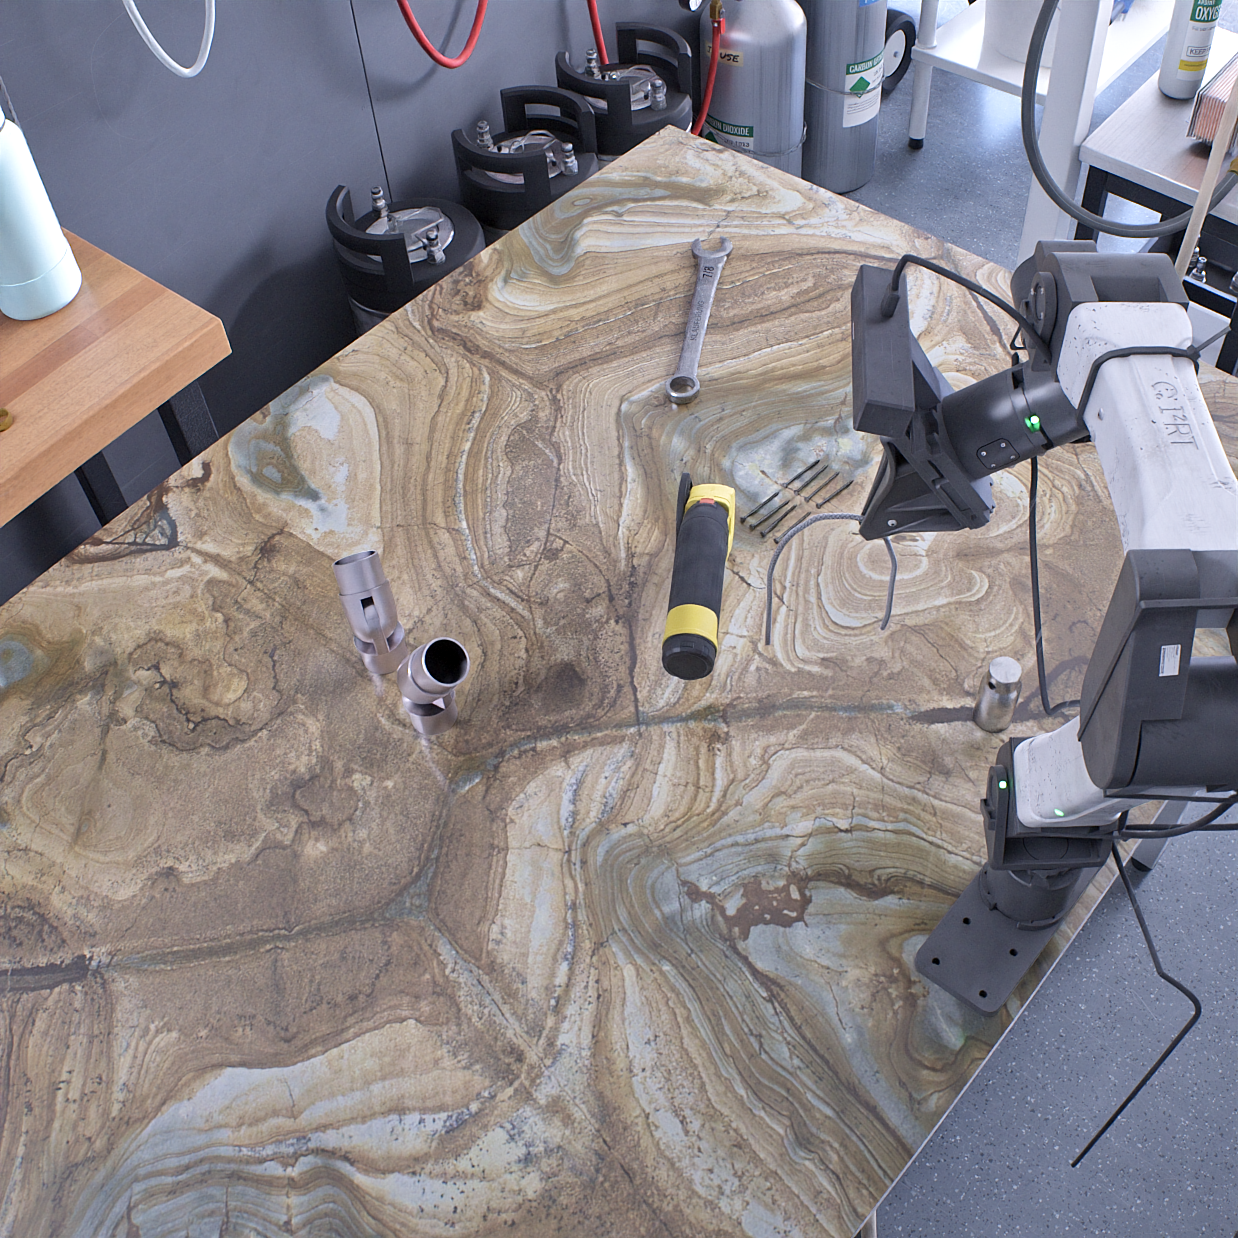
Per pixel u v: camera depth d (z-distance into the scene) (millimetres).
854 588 1139
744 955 941
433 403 1311
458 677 1016
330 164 1945
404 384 1332
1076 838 894
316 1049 913
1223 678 598
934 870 972
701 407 1286
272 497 1245
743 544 1176
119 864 1011
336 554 1196
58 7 1460
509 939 958
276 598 1169
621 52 2174
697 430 1266
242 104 1758
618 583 1157
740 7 2327
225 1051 914
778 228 1457
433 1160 861
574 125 2044
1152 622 566
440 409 1305
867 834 994
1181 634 567
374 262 1879
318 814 1031
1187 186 1882
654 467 1240
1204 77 2077
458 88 2073
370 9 1846
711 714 1068
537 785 1037
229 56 1698
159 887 997
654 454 1250
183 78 1659
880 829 996
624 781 1035
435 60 1921
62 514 1866
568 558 1177
